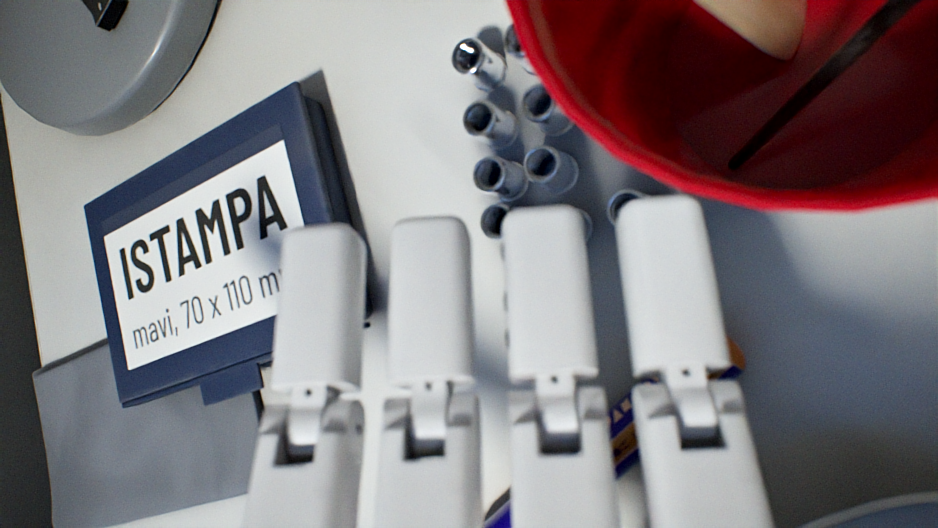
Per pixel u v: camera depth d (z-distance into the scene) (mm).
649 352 91
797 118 148
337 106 213
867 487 144
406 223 104
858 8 142
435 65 196
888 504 110
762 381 154
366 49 207
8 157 377
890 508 111
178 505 243
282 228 202
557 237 99
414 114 199
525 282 97
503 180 167
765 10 130
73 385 276
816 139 146
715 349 90
